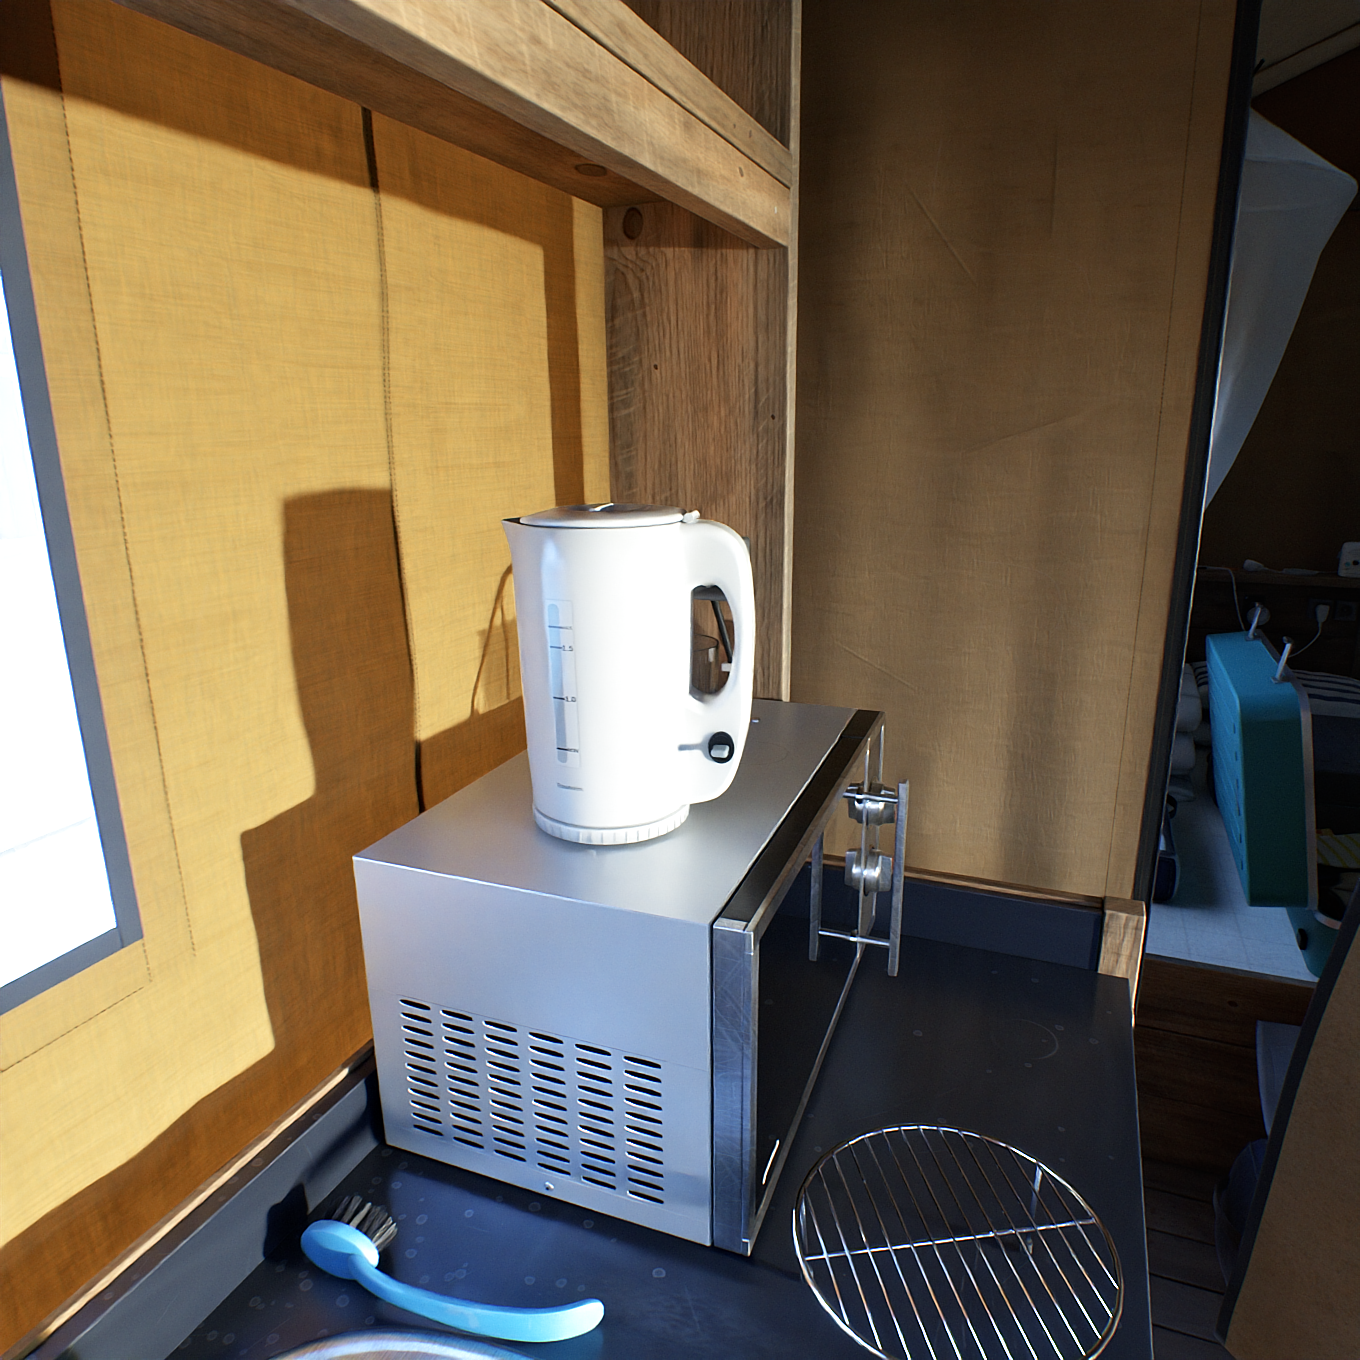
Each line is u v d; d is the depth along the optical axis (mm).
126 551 638
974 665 1173
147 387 642
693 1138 646
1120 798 1144
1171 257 988
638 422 1084
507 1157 718
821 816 762
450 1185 737
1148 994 1873
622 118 617
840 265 1112
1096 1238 679
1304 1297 1251
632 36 613
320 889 842
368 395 843
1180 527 1047
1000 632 1153
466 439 989
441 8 442
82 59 576
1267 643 2100
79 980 632
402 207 851
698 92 718
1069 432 1067
